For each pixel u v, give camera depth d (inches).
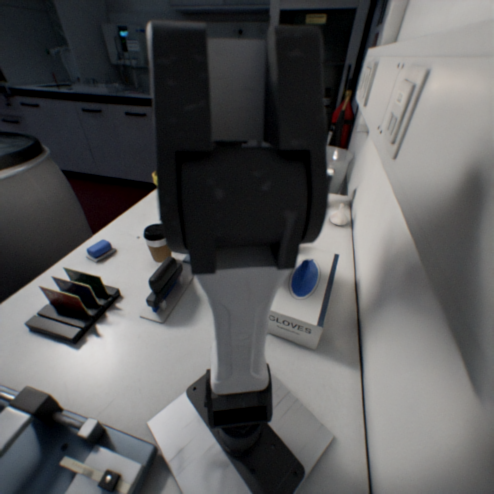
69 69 112.38
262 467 13.46
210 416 12.33
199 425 15.24
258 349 9.21
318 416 16.10
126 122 92.69
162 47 4.93
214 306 7.42
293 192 5.29
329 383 17.73
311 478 13.76
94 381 17.51
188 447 14.38
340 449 14.78
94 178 116.75
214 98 6.40
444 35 8.36
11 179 29.91
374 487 13.41
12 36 96.32
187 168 5.14
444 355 9.72
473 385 4.23
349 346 20.02
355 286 26.08
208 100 5.05
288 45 5.18
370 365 17.29
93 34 96.58
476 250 4.65
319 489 13.43
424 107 8.53
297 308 19.21
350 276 26.35
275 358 19.13
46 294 20.79
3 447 11.82
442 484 8.65
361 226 28.76
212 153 5.41
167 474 13.77
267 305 7.63
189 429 15.07
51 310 21.19
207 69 5.03
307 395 17.08
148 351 19.35
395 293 15.48
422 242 6.96
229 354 9.20
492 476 6.91
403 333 13.40
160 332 20.69
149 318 21.53
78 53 92.36
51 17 106.04
